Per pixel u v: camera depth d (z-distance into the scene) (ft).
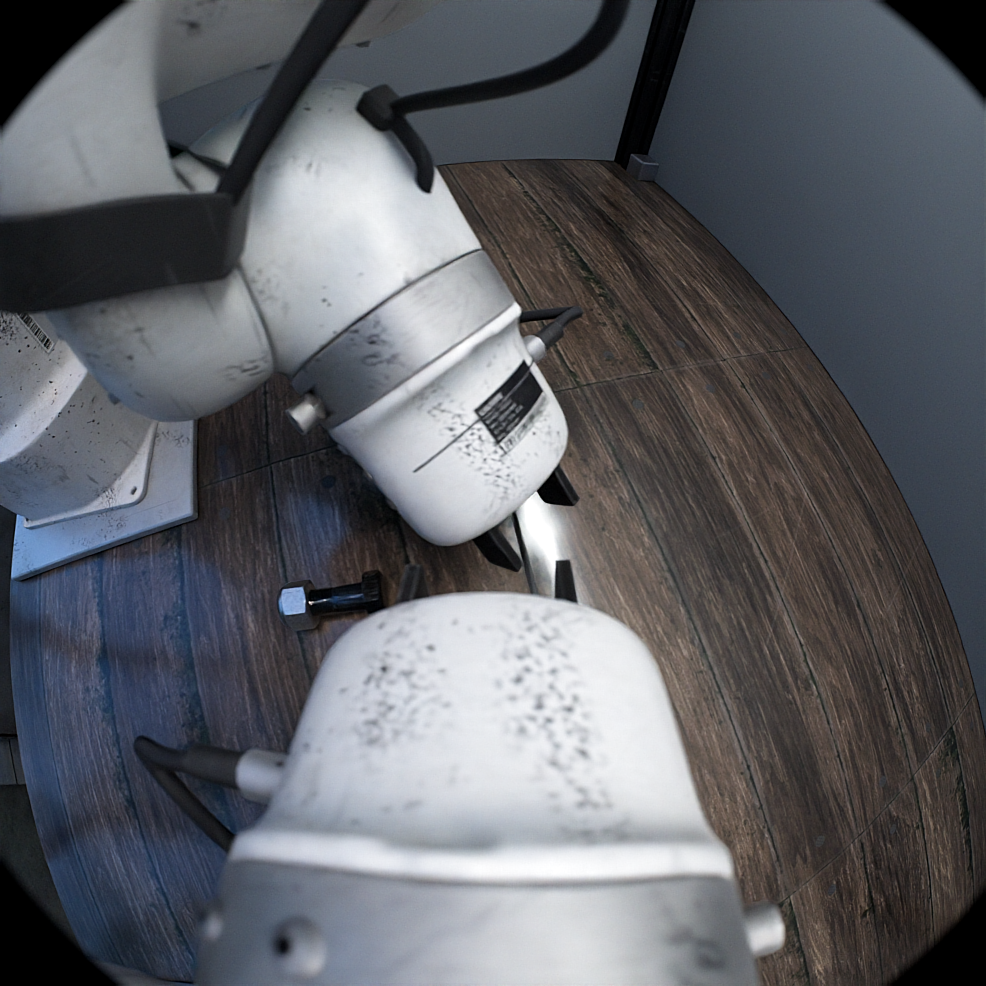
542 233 1.174
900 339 0.795
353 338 0.333
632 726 0.192
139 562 0.668
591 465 0.845
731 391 0.975
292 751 0.199
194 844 0.473
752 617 0.742
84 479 0.604
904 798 0.574
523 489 0.463
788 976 0.405
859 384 0.972
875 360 0.894
